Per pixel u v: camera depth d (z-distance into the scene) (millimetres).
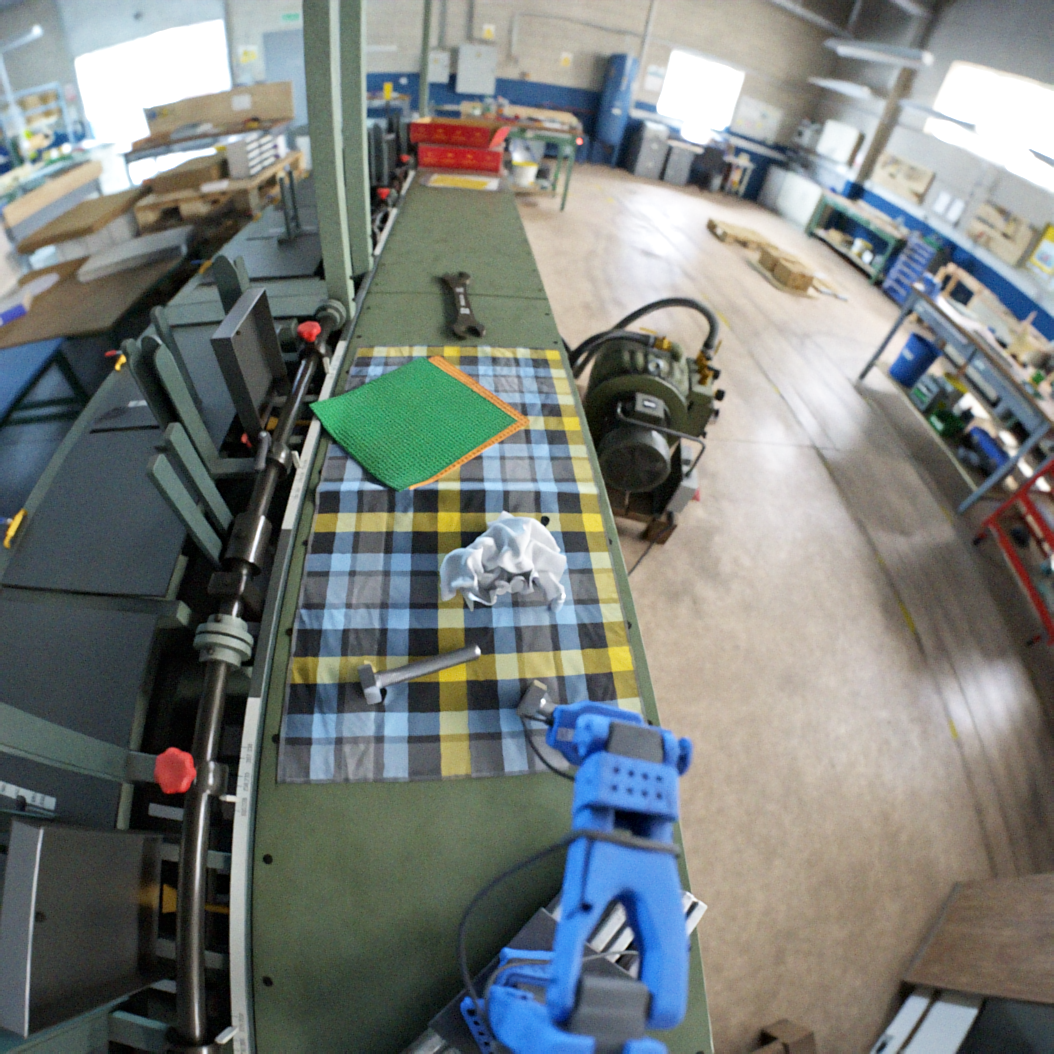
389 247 1137
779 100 5642
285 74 4972
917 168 4109
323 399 695
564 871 360
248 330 568
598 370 1605
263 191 2280
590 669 492
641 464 1474
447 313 923
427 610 513
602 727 234
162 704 523
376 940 300
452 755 419
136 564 488
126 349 460
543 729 446
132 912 234
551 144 6548
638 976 143
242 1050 201
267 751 392
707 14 4557
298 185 1559
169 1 3388
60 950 147
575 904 160
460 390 752
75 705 367
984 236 3461
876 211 5108
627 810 216
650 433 1393
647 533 1717
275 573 502
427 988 278
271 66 4806
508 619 519
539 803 399
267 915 295
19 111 2511
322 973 272
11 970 100
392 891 331
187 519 386
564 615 530
